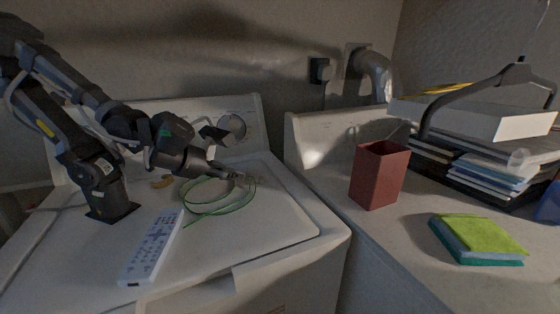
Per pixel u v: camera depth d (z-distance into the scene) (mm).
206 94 882
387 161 472
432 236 453
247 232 469
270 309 474
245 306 433
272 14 862
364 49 1058
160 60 775
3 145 697
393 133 825
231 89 914
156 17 723
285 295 476
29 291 351
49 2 617
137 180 668
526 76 427
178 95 842
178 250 425
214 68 855
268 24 871
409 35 1076
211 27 797
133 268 363
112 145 686
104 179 471
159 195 594
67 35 657
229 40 838
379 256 439
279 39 911
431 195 588
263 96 982
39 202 802
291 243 446
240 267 392
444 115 518
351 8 984
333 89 1119
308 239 461
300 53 972
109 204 488
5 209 778
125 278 347
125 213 517
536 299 335
